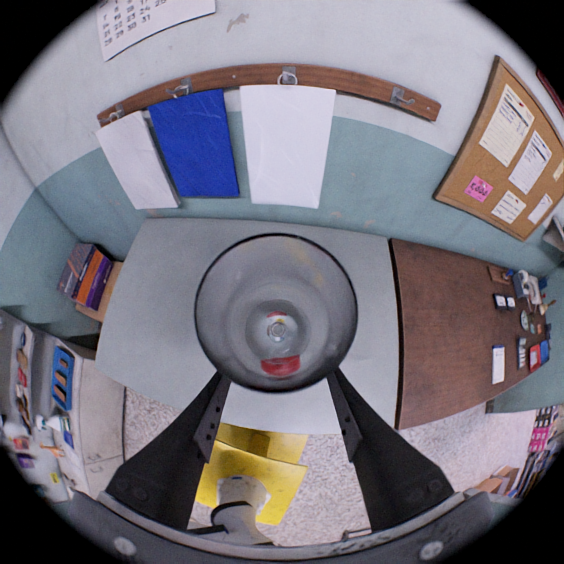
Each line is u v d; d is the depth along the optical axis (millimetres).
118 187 525
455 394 389
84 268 732
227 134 346
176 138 345
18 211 299
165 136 336
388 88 226
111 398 796
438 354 456
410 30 89
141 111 266
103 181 487
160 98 266
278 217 645
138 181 451
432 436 853
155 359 451
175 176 447
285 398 425
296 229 645
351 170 448
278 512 341
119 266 990
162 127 313
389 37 126
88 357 714
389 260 599
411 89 216
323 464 855
